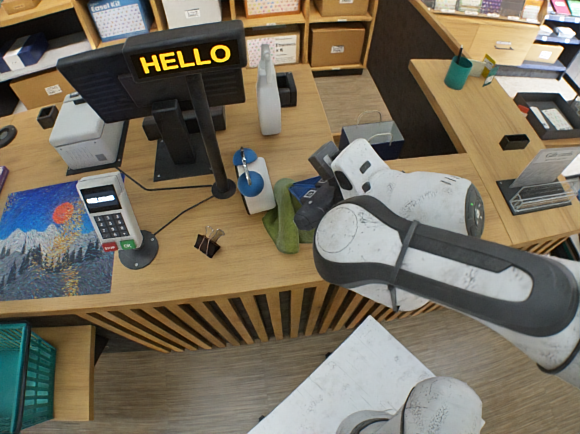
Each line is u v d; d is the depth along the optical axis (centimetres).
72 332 89.9
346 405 66.8
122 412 130.4
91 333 90.4
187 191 81.7
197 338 114.2
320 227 34.2
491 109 99.2
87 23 174.6
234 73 67.2
